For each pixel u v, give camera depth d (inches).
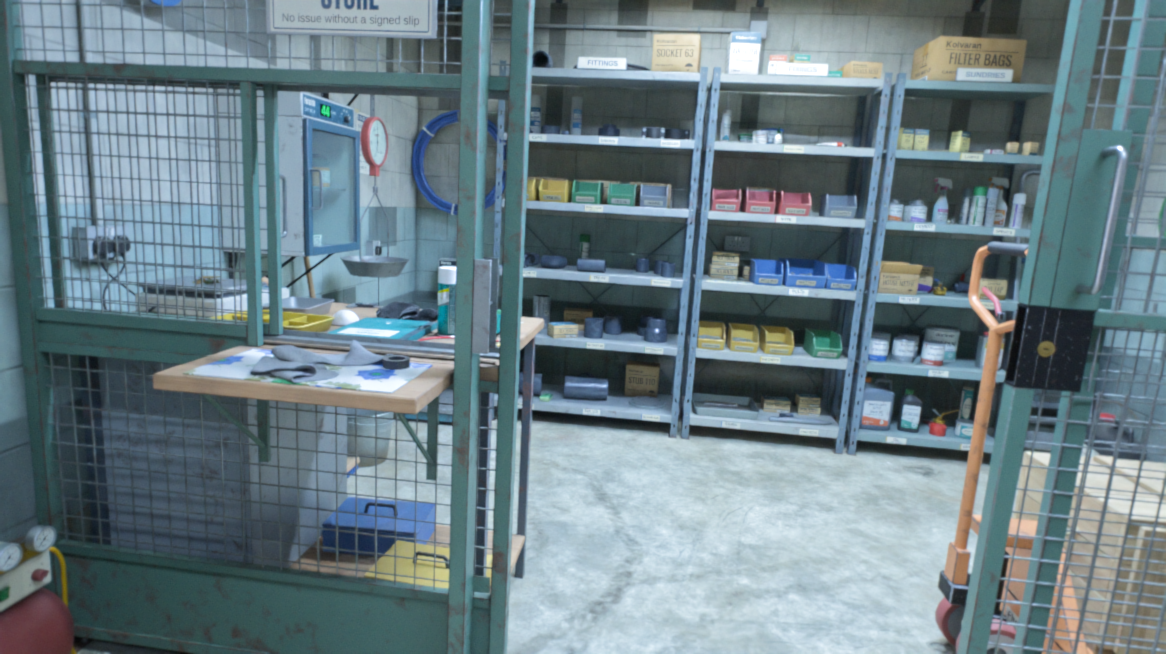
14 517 65.73
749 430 157.45
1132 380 53.00
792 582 92.97
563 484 121.20
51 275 64.99
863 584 93.49
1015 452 52.08
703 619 83.38
